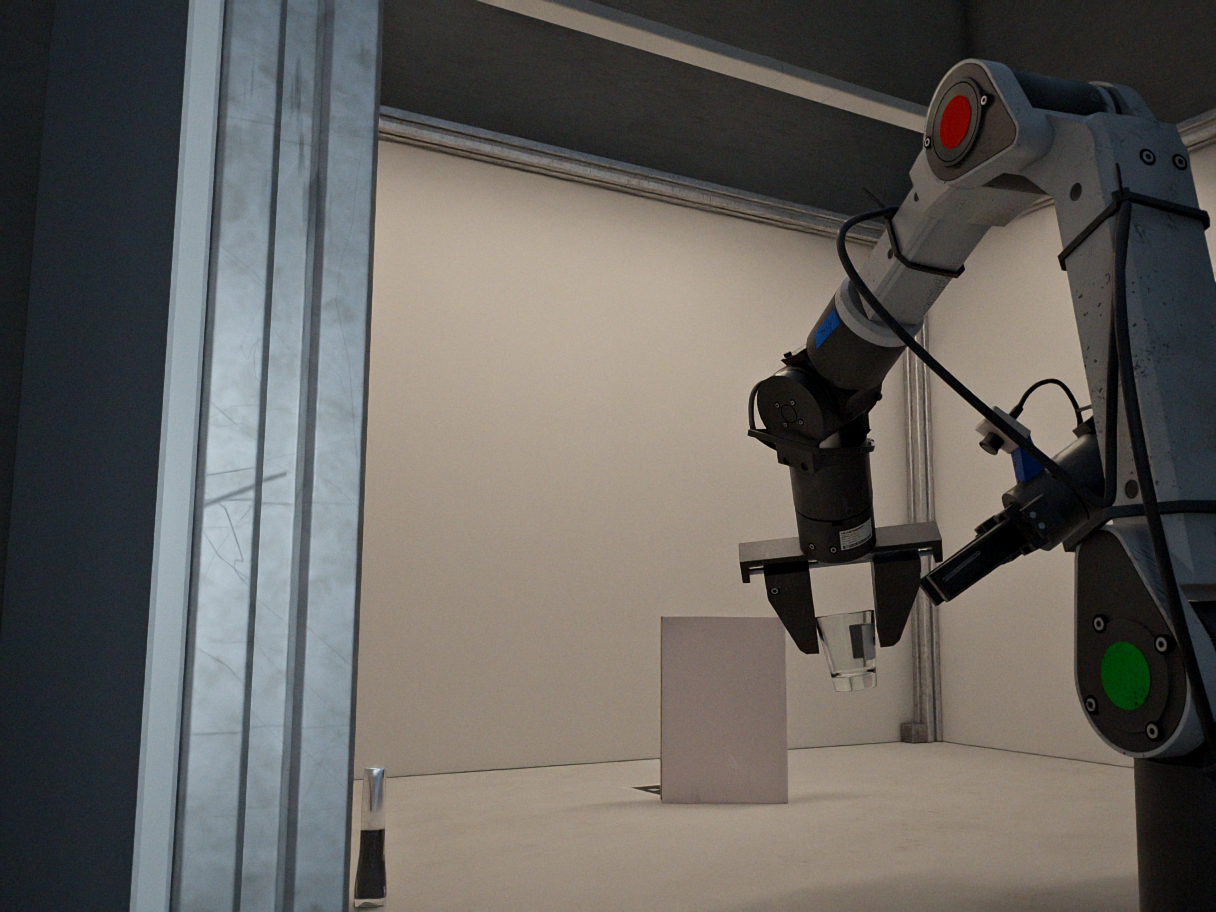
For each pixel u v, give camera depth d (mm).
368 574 1306
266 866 195
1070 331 1543
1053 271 1576
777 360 1653
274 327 207
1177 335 466
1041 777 1324
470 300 1415
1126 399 364
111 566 242
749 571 851
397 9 1517
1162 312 467
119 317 270
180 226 194
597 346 1500
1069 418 1533
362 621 1296
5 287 1250
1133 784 1274
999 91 527
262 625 199
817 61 1867
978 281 1695
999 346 1650
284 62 214
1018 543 862
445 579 1353
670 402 1549
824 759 1474
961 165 554
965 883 801
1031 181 561
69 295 475
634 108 1681
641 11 1709
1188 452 449
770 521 1611
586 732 1423
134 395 229
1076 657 459
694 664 1148
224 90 201
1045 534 817
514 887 781
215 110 200
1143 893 436
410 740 1307
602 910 723
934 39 2007
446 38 1547
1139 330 464
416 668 1321
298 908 190
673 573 1517
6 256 1254
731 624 1156
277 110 206
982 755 1526
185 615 187
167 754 183
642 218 1563
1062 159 511
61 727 330
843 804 1129
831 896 762
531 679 1394
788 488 1634
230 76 202
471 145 1408
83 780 260
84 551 307
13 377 1242
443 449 1372
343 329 206
